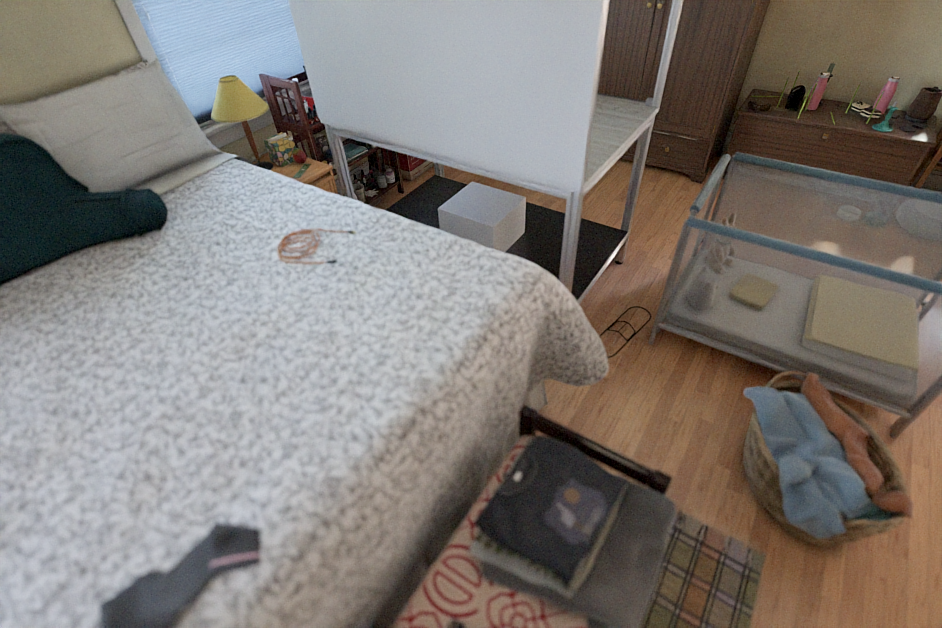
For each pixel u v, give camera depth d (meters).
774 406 1.738
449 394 1.267
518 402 1.616
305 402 1.242
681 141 3.380
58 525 1.035
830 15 3.035
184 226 1.859
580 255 2.553
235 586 0.933
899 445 1.956
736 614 1.553
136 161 2.014
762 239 1.793
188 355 1.369
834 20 3.039
